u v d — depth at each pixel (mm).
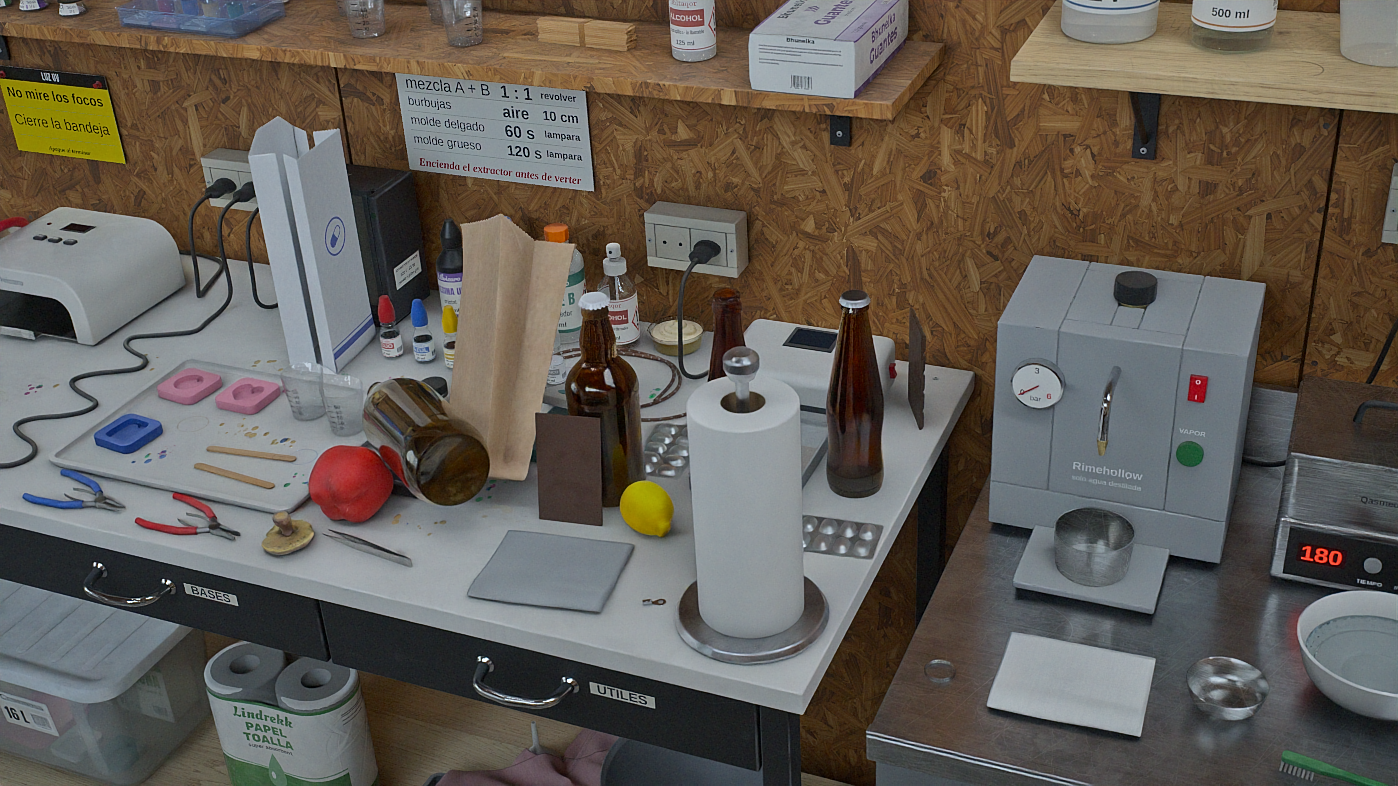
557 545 1623
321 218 1898
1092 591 1578
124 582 1776
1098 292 1629
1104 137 1709
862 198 1857
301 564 1625
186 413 1902
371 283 2049
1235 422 1537
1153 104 1665
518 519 1677
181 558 1667
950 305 1879
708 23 1692
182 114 2203
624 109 1924
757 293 1977
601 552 1609
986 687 1486
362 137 2100
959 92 1748
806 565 1582
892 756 1437
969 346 1896
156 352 2049
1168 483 1597
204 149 2219
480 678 1578
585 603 1530
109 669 2259
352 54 1792
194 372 1963
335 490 1643
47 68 2261
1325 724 1421
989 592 1610
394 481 1719
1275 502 1723
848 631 2183
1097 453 1612
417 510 1701
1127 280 1596
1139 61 1459
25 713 2338
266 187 1873
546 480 1656
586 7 1878
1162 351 1531
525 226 2066
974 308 1869
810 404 1784
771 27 1606
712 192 1932
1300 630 1442
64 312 2144
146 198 2308
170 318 2134
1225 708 1402
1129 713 1430
